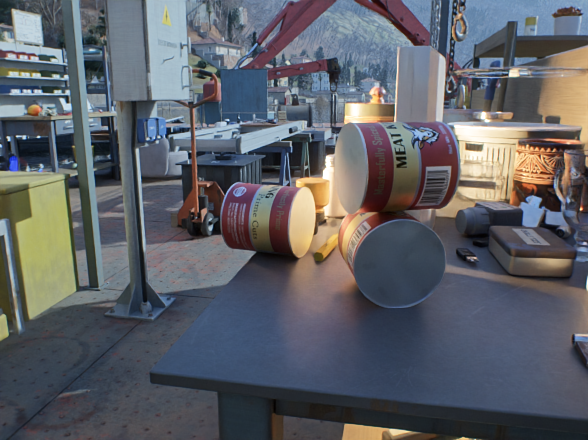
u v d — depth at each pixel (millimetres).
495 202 787
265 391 370
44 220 2428
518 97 1917
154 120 2308
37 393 1765
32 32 5597
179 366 394
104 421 1613
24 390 1783
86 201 2634
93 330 2255
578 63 1295
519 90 1906
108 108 6313
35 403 1706
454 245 718
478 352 415
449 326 463
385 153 470
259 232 636
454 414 344
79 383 1831
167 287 2772
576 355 408
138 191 2275
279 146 4806
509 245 596
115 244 3591
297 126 5940
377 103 1056
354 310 499
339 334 448
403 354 412
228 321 475
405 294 502
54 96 6061
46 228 2445
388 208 501
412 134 485
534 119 1687
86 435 1544
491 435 395
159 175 6223
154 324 2317
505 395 354
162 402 1719
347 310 499
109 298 2619
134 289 2410
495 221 736
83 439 1525
